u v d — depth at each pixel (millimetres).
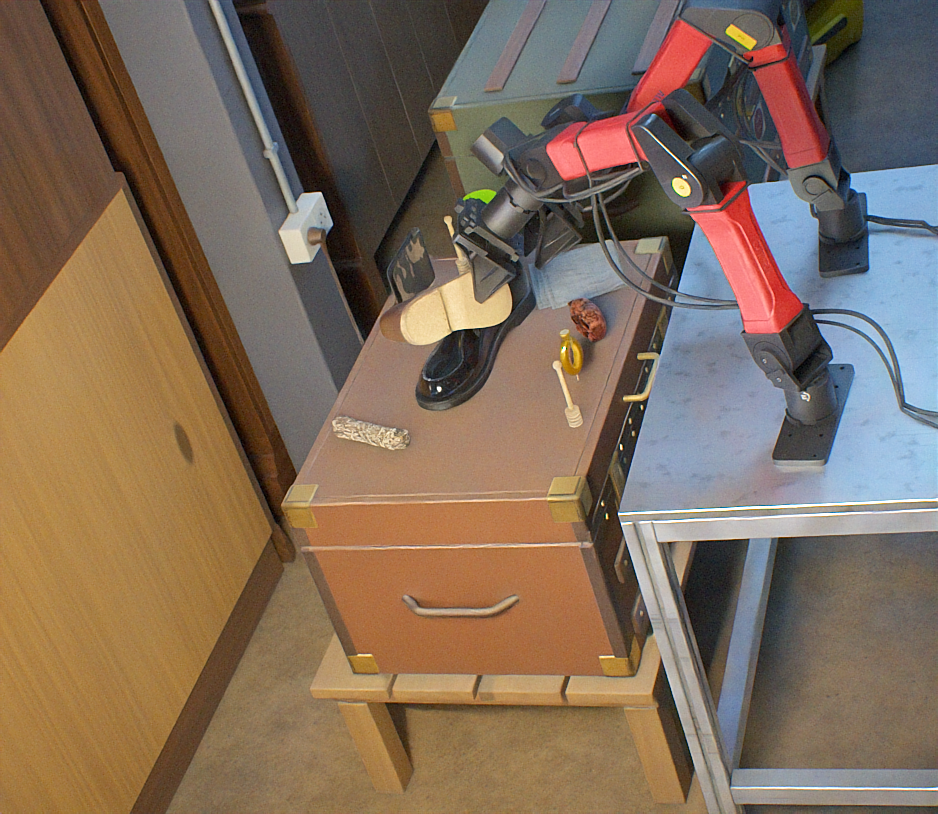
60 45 3233
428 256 3132
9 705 2846
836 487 2416
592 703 2869
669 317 3045
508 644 2827
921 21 4690
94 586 3066
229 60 3238
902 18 4729
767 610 3234
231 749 3328
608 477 2725
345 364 3589
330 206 3997
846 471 2434
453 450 2767
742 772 2787
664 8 3494
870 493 2389
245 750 3316
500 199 2639
